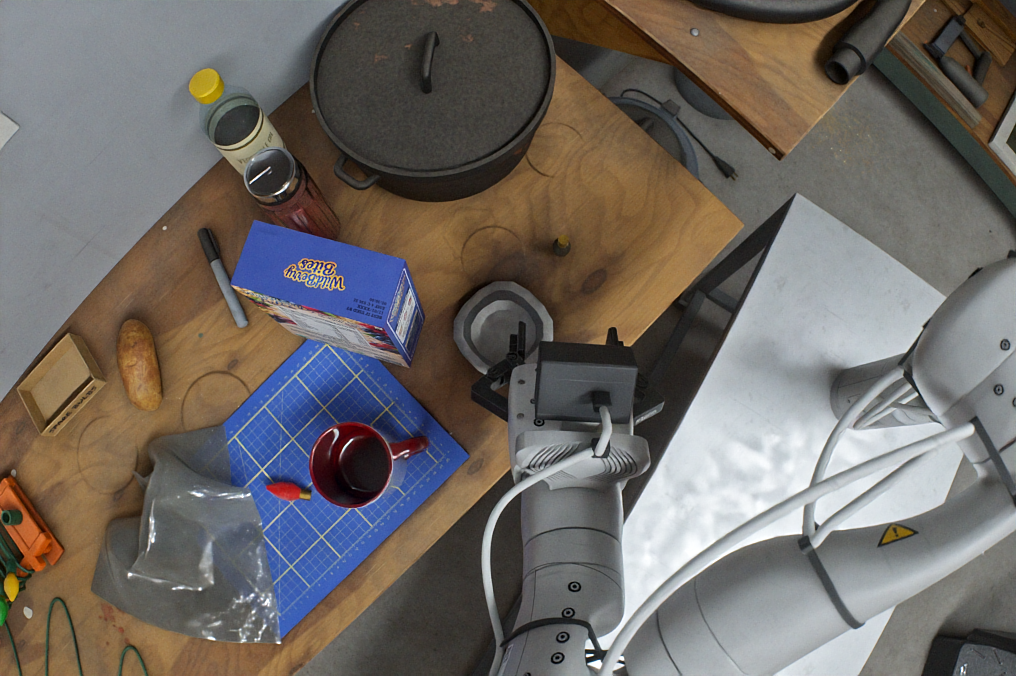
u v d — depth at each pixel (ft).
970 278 0.836
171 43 1.817
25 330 2.183
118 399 2.318
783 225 2.989
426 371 2.350
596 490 1.458
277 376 2.331
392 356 2.169
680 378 5.192
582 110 2.533
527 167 2.488
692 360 5.218
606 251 2.432
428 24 2.170
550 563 1.338
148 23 1.674
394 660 4.789
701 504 2.765
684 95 5.584
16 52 1.340
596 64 5.078
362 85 2.130
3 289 1.929
